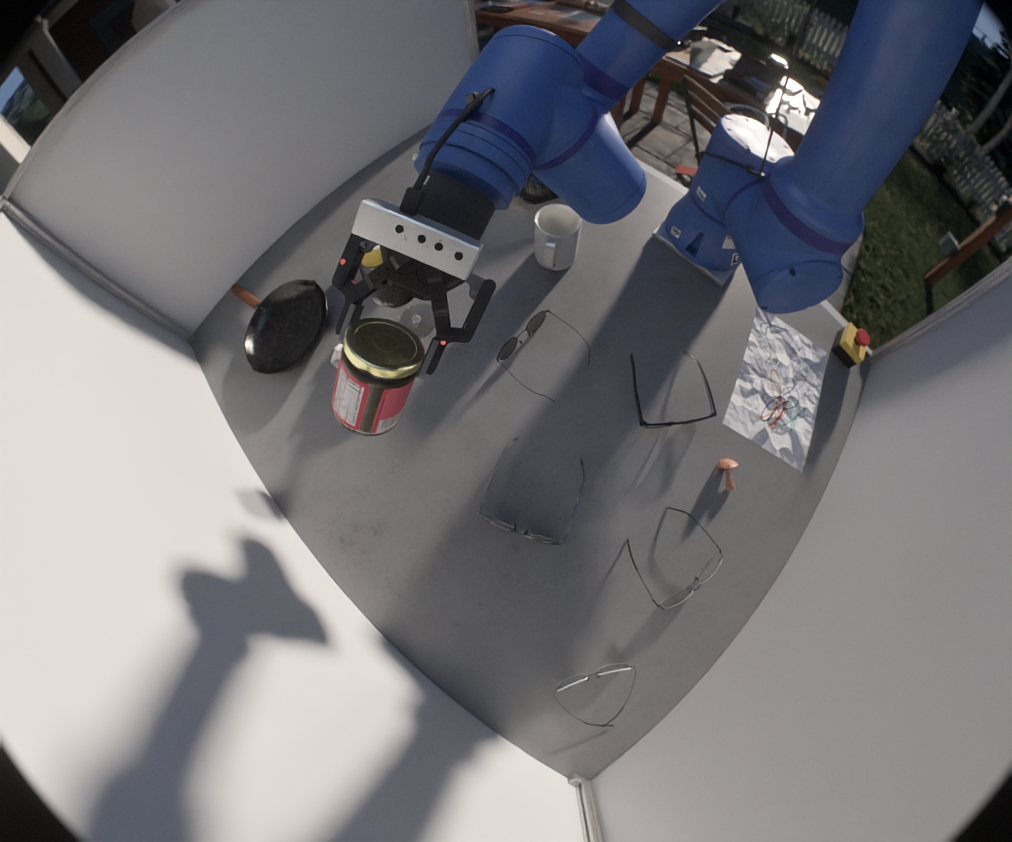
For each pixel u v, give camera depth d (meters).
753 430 0.590
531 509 0.574
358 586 0.546
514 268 0.699
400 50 0.599
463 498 0.583
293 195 0.719
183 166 0.429
